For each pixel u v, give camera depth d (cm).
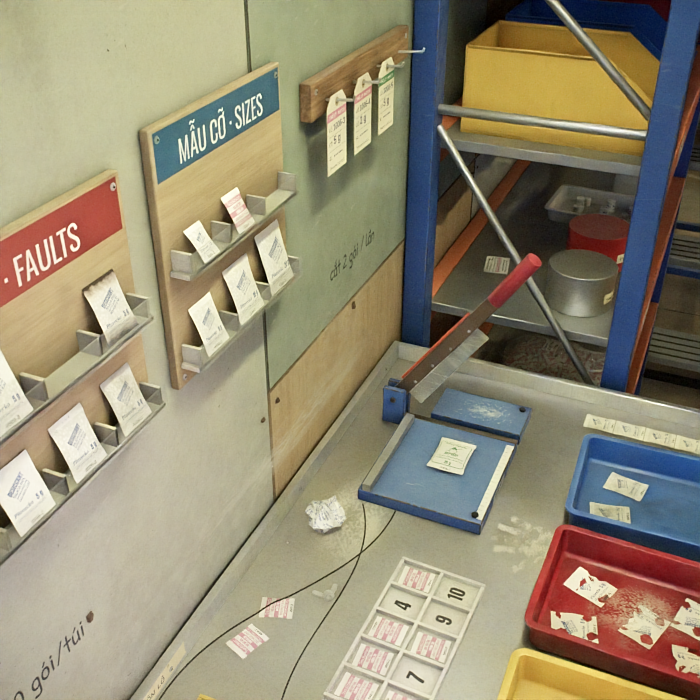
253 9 98.6
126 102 81.4
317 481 143.5
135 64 81.5
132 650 104.7
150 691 107.4
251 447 123.5
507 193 224.5
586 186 228.2
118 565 97.6
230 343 110.9
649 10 181.8
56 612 88.7
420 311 173.1
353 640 116.9
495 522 135.6
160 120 86.1
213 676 112.2
